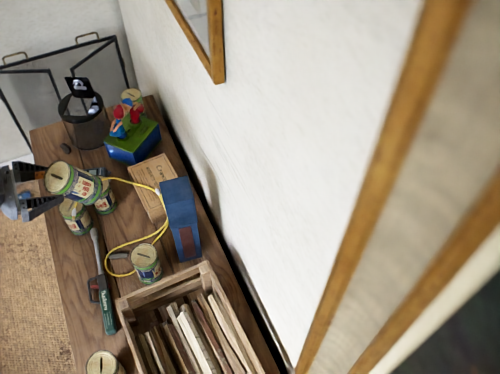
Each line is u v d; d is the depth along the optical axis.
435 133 0.236
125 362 1.035
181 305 1.105
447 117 0.226
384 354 0.418
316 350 0.566
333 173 0.465
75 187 0.872
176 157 1.410
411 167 0.263
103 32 1.918
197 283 1.100
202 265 1.042
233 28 0.607
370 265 0.362
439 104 0.222
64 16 1.789
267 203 0.732
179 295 1.104
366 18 0.325
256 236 0.881
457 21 0.187
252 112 0.650
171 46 1.064
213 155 1.016
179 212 1.004
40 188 1.336
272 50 0.508
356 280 0.390
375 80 0.341
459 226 0.251
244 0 0.536
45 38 1.826
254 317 1.214
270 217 0.743
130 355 1.045
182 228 1.061
